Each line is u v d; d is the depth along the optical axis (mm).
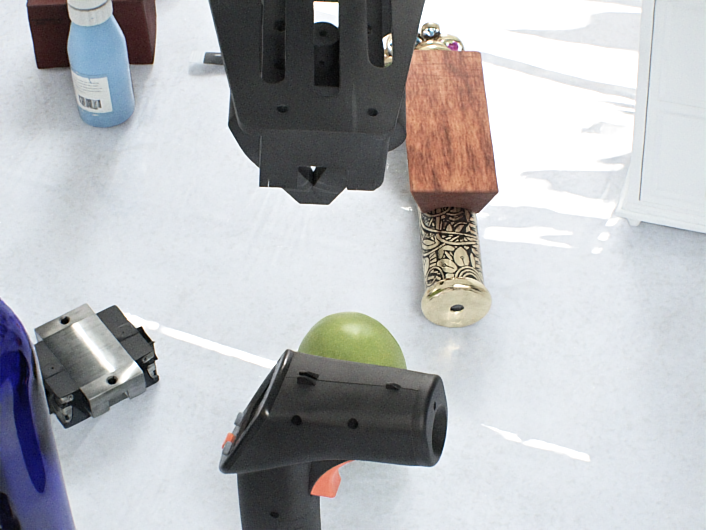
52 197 1096
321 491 819
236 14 519
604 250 1045
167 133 1133
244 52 511
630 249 1045
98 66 1100
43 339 979
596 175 1090
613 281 1027
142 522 922
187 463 948
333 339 919
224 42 513
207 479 940
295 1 524
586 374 979
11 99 1164
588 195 1078
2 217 1086
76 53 1098
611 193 1078
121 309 1028
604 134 1116
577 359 987
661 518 910
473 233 1009
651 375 977
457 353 994
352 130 497
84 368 963
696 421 953
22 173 1113
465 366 987
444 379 981
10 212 1089
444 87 1044
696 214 1034
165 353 1003
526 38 1185
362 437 767
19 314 1028
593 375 979
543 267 1037
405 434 760
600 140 1112
